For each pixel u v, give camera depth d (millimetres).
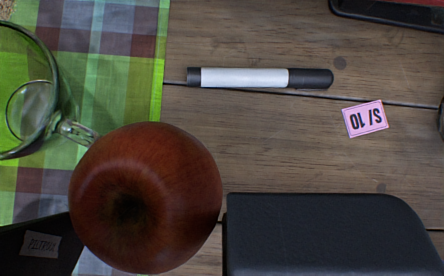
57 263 123
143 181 112
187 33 292
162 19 290
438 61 314
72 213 117
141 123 130
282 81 280
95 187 114
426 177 301
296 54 300
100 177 114
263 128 290
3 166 265
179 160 116
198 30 293
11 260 98
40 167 268
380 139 300
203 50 292
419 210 297
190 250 120
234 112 289
